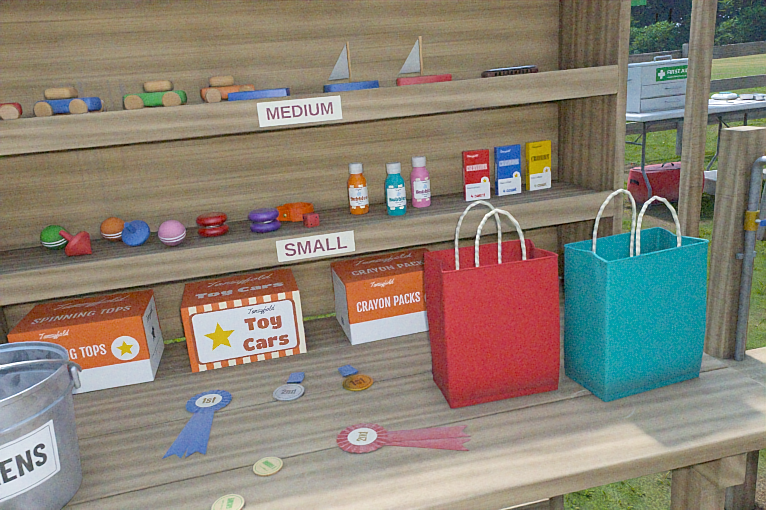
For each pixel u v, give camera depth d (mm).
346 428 865
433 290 910
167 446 865
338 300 1201
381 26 1163
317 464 795
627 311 846
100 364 1036
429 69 1205
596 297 856
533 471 748
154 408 971
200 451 844
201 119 940
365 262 1207
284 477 776
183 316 1048
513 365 892
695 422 819
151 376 1059
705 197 5147
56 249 1080
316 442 843
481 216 1090
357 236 1047
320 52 1150
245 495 749
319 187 1216
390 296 1127
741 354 1649
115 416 958
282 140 1176
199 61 1106
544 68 1259
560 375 964
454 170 1272
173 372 1087
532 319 878
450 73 1217
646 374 888
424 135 1238
